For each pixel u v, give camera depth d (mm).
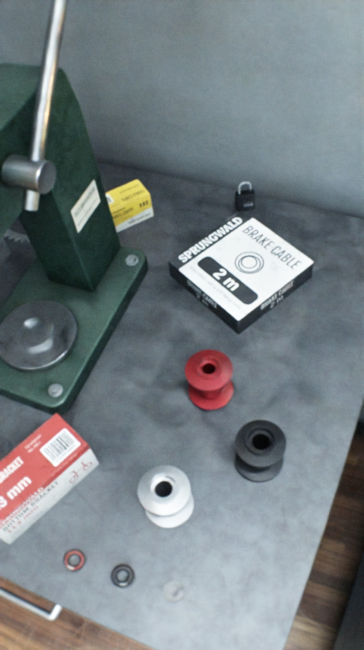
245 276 822
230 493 681
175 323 831
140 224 952
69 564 642
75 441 671
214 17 748
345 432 709
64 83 616
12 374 775
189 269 840
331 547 1370
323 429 715
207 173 1002
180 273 844
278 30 726
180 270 841
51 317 808
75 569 639
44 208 701
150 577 633
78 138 679
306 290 840
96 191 759
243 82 818
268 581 617
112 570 634
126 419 753
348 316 807
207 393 733
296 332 801
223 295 807
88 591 630
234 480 690
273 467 679
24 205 567
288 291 828
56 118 624
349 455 1502
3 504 633
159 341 817
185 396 763
